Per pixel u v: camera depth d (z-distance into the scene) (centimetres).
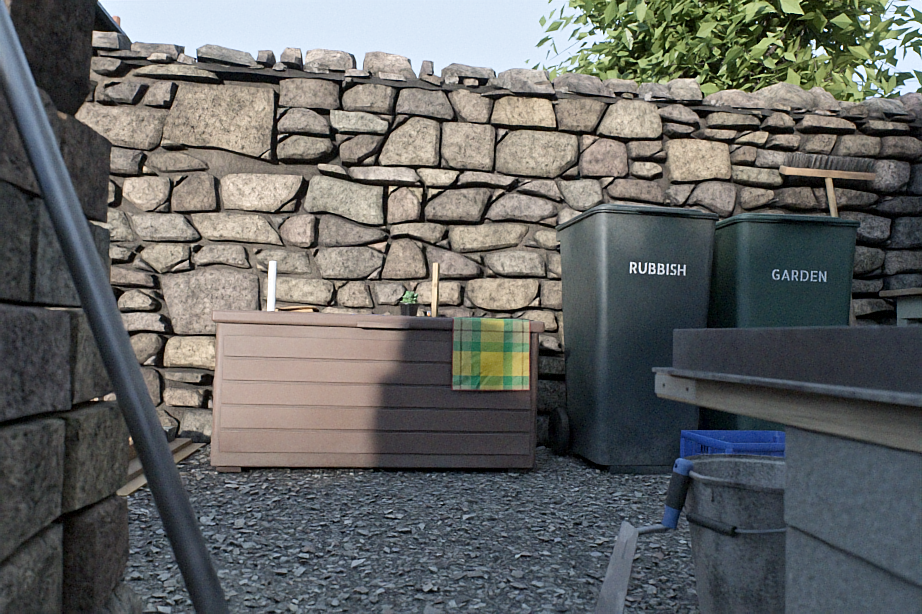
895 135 341.4
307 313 231.0
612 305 244.6
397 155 300.0
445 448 236.0
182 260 288.5
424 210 306.2
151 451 66.5
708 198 320.0
